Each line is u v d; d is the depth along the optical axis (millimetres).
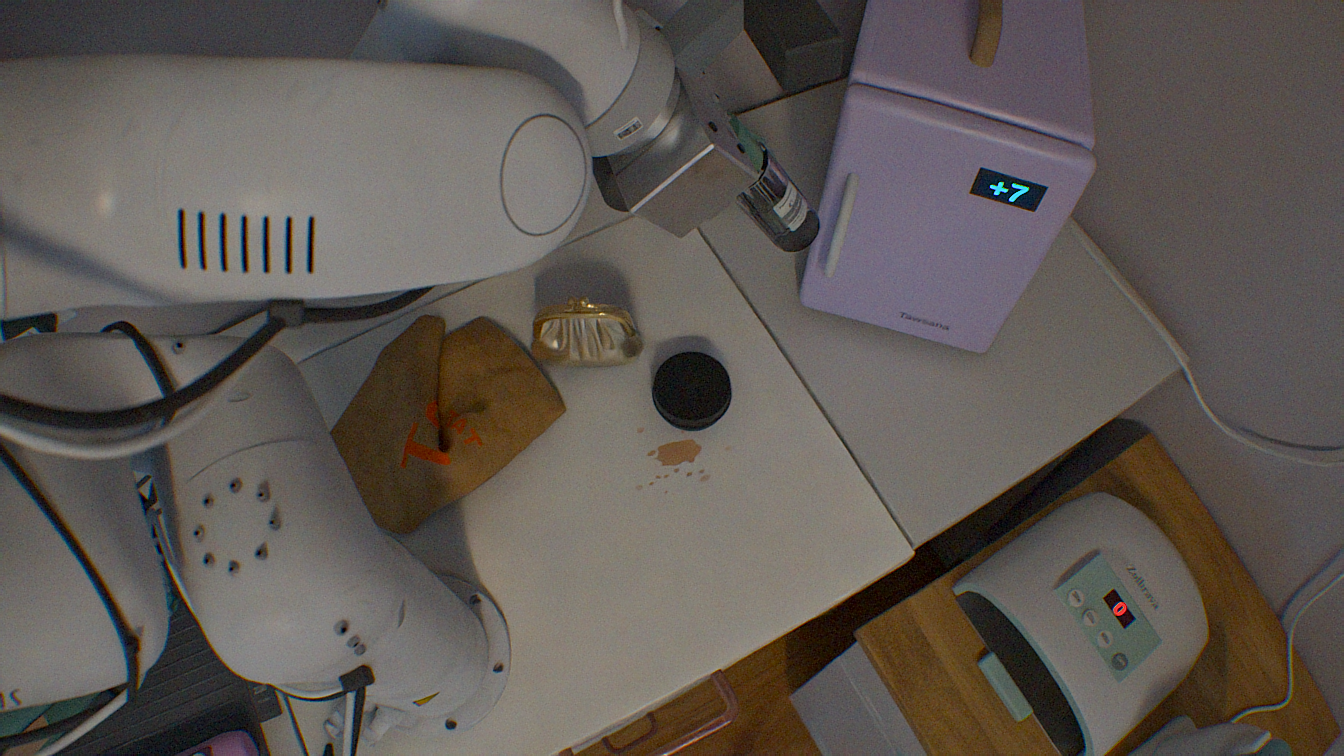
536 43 320
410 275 251
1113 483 782
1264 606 710
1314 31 465
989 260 596
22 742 246
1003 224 559
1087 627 617
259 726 543
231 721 542
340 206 223
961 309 658
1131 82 670
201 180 204
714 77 826
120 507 271
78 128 189
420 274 254
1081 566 652
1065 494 777
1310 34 470
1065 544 672
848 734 961
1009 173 517
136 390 320
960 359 715
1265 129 552
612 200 438
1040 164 501
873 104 509
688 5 386
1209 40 565
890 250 624
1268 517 703
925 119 505
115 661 250
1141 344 726
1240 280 644
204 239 210
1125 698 598
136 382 320
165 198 203
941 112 504
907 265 632
